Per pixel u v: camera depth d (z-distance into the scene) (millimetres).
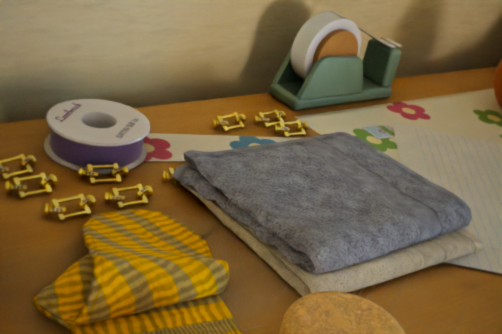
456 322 439
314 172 515
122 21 608
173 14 634
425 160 623
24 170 486
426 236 484
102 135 506
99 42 605
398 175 535
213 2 653
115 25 606
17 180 466
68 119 517
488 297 468
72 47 593
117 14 602
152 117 598
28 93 589
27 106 594
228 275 407
